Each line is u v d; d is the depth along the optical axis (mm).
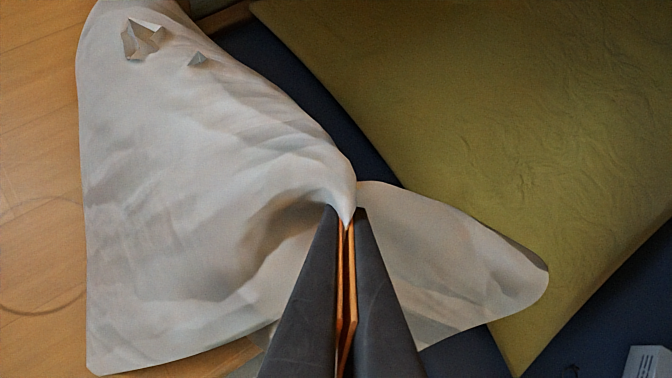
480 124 525
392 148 561
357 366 82
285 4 600
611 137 530
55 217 220
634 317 620
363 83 564
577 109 538
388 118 554
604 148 527
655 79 569
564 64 552
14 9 250
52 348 203
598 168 521
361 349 83
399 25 562
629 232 535
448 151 528
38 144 229
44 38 247
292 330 83
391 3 568
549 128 532
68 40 249
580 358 591
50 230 218
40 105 236
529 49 543
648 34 599
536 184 518
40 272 211
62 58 245
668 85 567
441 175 532
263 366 75
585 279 518
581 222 510
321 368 76
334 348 82
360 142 639
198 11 715
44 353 202
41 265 212
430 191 545
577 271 512
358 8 572
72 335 205
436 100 533
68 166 228
